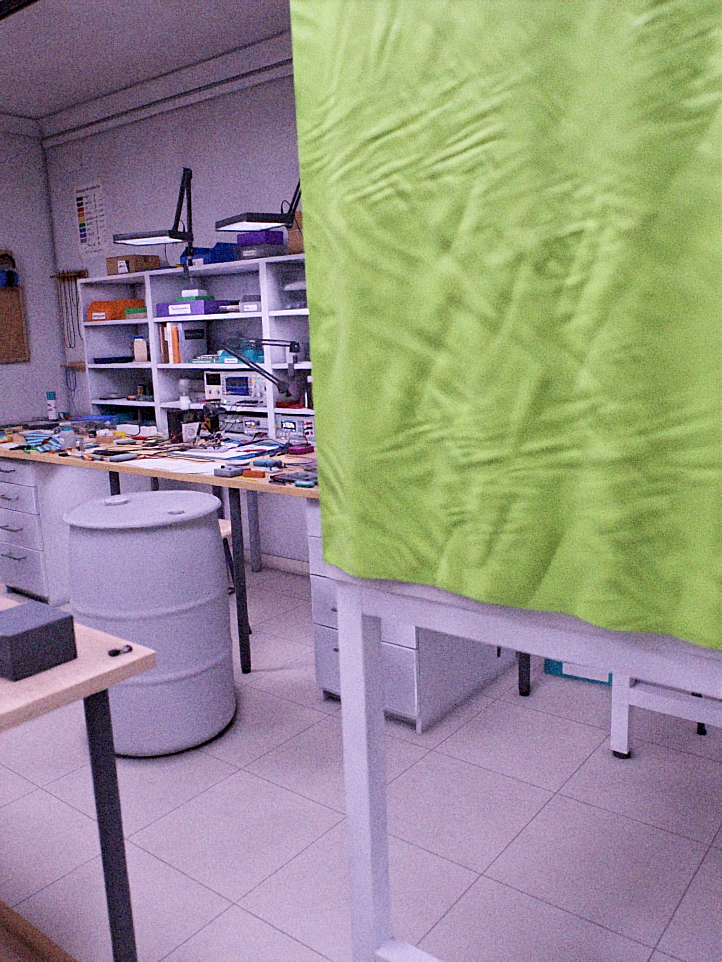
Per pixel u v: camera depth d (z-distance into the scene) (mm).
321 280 1136
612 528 907
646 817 2030
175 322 3966
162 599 2302
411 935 1664
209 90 3949
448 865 1879
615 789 2158
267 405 3572
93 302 4331
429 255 1015
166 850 1968
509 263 940
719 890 1758
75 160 4733
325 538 1220
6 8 2937
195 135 4092
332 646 2639
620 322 866
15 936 1686
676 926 1659
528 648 1051
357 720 1265
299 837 2003
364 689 1245
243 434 3771
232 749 2439
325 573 2603
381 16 992
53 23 3320
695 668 919
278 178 3801
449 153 972
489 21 907
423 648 2458
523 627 1050
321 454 1194
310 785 2232
